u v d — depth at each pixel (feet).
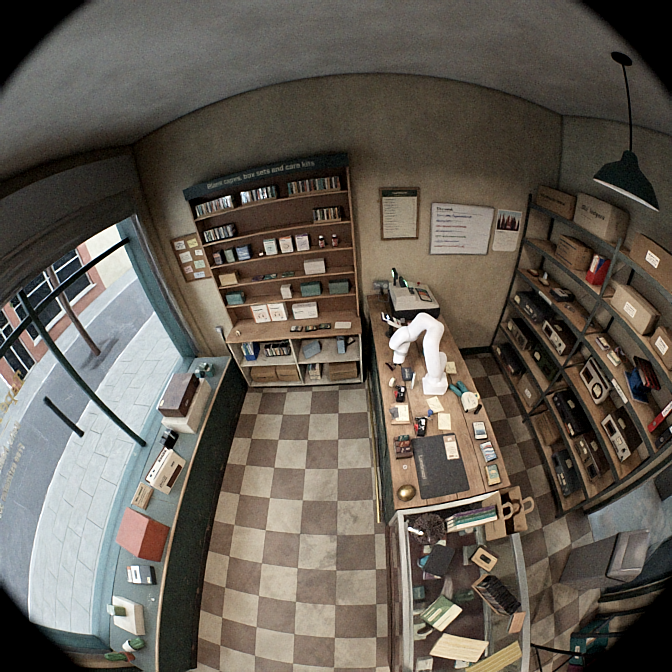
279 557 4.638
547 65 1.205
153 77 1.647
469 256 6.658
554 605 1.759
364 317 8.298
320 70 3.326
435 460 3.582
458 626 1.966
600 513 3.112
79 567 2.642
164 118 3.592
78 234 3.122
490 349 9.104
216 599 3.489
